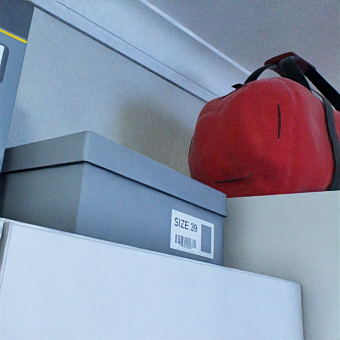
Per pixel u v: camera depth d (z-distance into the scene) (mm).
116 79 974
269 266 592
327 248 540
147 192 521
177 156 1055
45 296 311
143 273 377
